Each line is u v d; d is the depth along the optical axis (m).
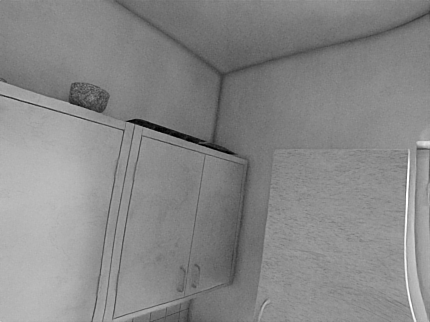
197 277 0.970
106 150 0.697
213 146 1.173
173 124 1.277
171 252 0.896
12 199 0.526
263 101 1.318
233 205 1.196
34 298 0.570
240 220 1.248
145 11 1.048
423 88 0.832
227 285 1.176
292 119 1.177
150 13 1.060
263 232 1.167
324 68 1.111
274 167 0.834
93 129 0.665
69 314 0.623
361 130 0.954
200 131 1.438
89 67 0.931
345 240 0.641
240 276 1.206
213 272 1.090
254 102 1.360
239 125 1.403
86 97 0.691
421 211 0.868
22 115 0.533
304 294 0.684
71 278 0.620
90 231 0.663
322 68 1.118
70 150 0.618
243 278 1.192
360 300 0.585
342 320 0.603
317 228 0.700
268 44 1.189
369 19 0.901
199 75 1.420
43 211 0.568
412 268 0.764
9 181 0.521
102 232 0.691
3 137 0.514
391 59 0.916
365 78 0.975
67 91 0.871
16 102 0.527
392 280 0.551
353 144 0.966
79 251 0.637
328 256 0.663
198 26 1.123
